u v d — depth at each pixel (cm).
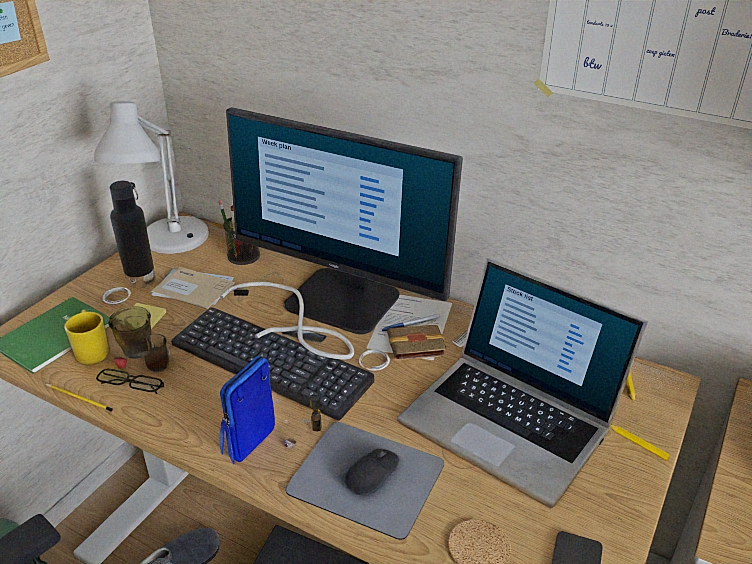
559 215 157.0
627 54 133.5
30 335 162.2
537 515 125.0
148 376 150.1
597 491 129.0
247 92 182.6
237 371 152.7
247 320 168.4
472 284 178.1
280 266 186.3
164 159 188.6
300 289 176.2
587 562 116.6
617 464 134.0
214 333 161.1
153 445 137.7
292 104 177.5
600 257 157.2
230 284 179.2
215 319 164.8
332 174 153.6
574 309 138.5
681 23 126.6
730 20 122.7
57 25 163.3
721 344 153.5
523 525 123.3
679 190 141.5
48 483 201.5
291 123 152.9
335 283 178.1
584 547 118.8
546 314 142.1
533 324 144.1
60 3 162.4
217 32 177.8
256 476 131.8
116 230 169.2
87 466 213.3
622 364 134.9
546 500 125.6
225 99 187.4
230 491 131.0
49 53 163.6
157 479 216.6
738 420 142.9
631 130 140.2
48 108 167.4
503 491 129.1
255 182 164.4
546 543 120.5
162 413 144.5
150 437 139.4
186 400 147.4
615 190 147.9
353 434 139.4
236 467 133.4
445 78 154.0
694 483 175.3
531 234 162.8
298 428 141.2
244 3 169.6
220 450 136.7
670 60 130.4
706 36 125.7
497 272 146.7
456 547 119.2
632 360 133.8
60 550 202.5
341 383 148.1
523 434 137.6
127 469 225.6
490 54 146.5
